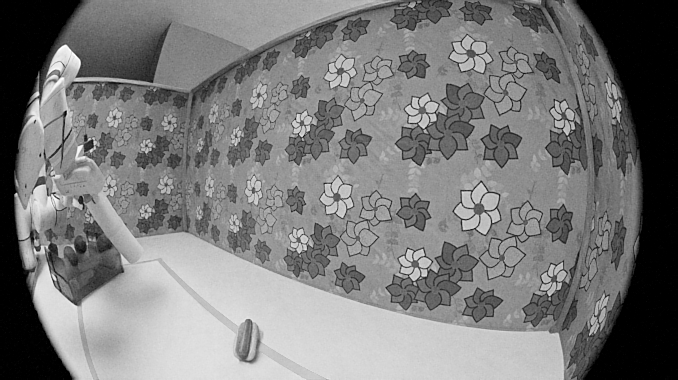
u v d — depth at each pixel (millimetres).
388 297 605
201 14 1309
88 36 670
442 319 515
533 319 364
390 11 550
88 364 116
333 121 685
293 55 771
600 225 212
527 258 396
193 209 1266
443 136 511
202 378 292
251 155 911
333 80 679
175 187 1284
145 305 474
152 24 1191
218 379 302
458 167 495
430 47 502
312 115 729
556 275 339
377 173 614
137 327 367
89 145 321
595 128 218
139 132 1038
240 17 1474
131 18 938
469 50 444
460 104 479
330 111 690
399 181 581
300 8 1433
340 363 392
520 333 374
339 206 685
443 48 483
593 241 240
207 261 901
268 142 850
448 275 512
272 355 403
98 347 208
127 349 273
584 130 275
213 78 1107
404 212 576
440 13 467
